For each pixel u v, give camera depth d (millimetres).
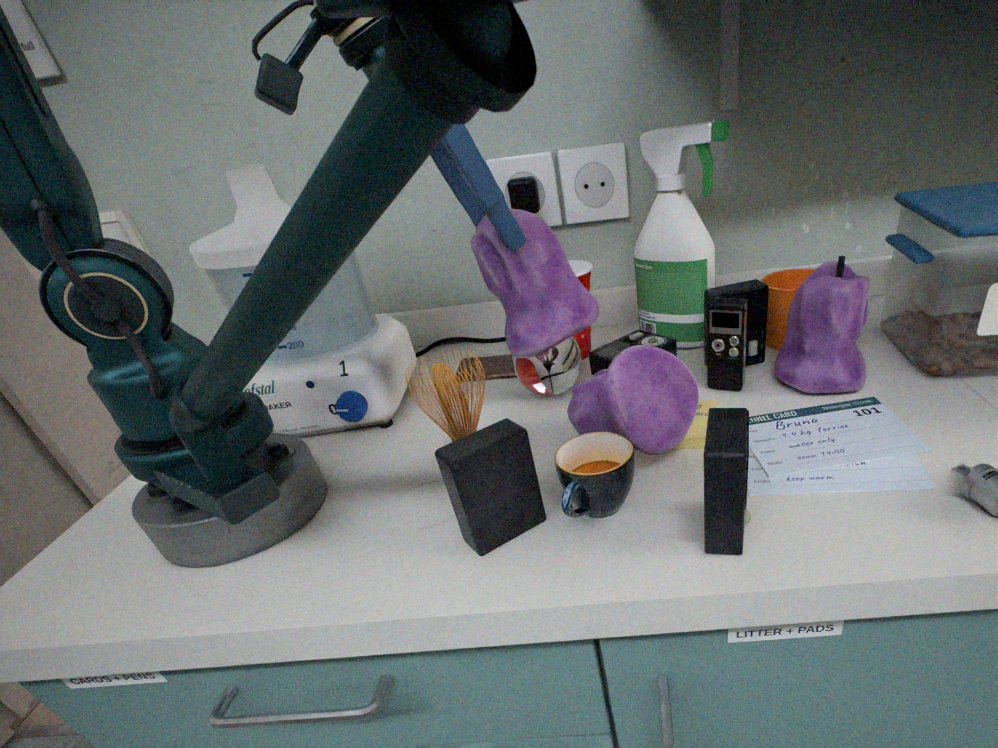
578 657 477
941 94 685
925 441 520
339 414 611
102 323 400
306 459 529
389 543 490
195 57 664
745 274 797
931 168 731
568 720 533
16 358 1694
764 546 435
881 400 585
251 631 426
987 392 574
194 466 447
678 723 536
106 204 756
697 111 695
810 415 570
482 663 482
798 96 686
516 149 719
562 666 484
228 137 711
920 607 411
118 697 511
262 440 493
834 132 708
